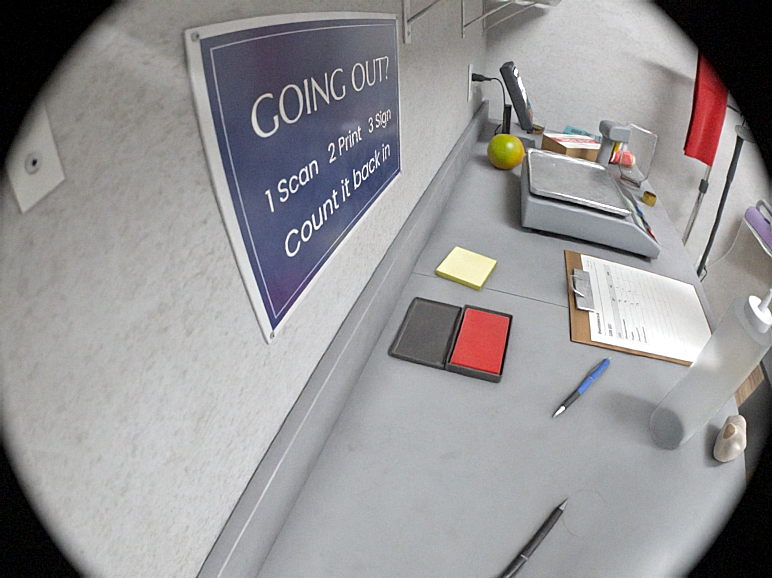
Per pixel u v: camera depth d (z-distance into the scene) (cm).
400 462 36.7
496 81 117.1
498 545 29.0
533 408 40.3
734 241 104.4
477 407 41.1
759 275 106.3
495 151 84.4
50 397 10.1
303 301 31.6
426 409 41.3
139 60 10.4
